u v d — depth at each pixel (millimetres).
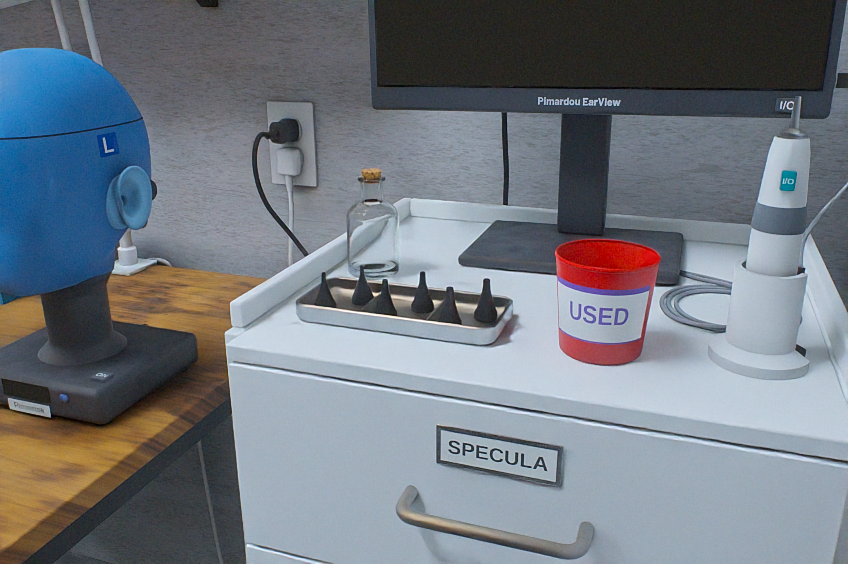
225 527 1324
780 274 510
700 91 678
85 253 683
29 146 618
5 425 698
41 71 634
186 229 1150
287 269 677
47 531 573
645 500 498
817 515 462
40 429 691
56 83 637
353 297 644
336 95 999
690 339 583
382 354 559
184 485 1326
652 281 525
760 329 519
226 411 818
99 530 1442
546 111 730
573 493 514
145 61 1082
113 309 974
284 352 563
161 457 720
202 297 1015
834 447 446
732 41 656
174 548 1386
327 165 1036
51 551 600
